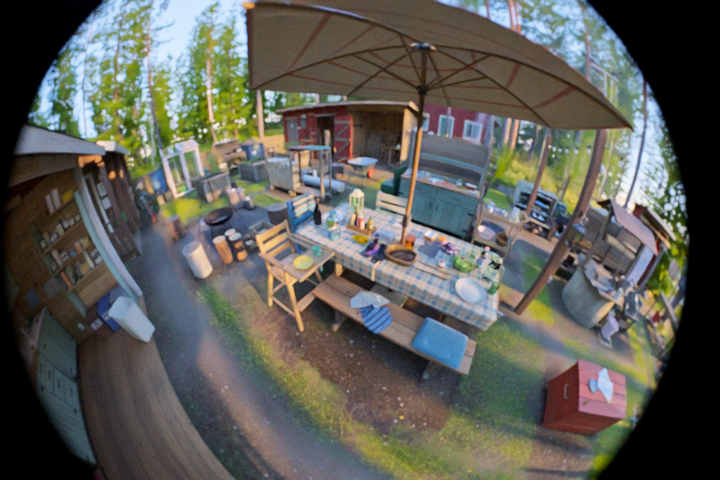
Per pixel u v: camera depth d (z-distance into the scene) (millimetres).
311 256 1579
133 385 932
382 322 1397
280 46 477
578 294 1495
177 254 2750
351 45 715
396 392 1313
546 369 1132
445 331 1260
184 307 1898
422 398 1245
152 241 3089
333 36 530
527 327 1619
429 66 1078
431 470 719
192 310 1881
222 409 1085
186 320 1755
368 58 1018
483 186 2810
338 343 1714
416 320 1413
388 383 1384
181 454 620
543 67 286
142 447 469
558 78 285
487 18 148
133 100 4573
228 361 1465
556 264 1291
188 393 1111
